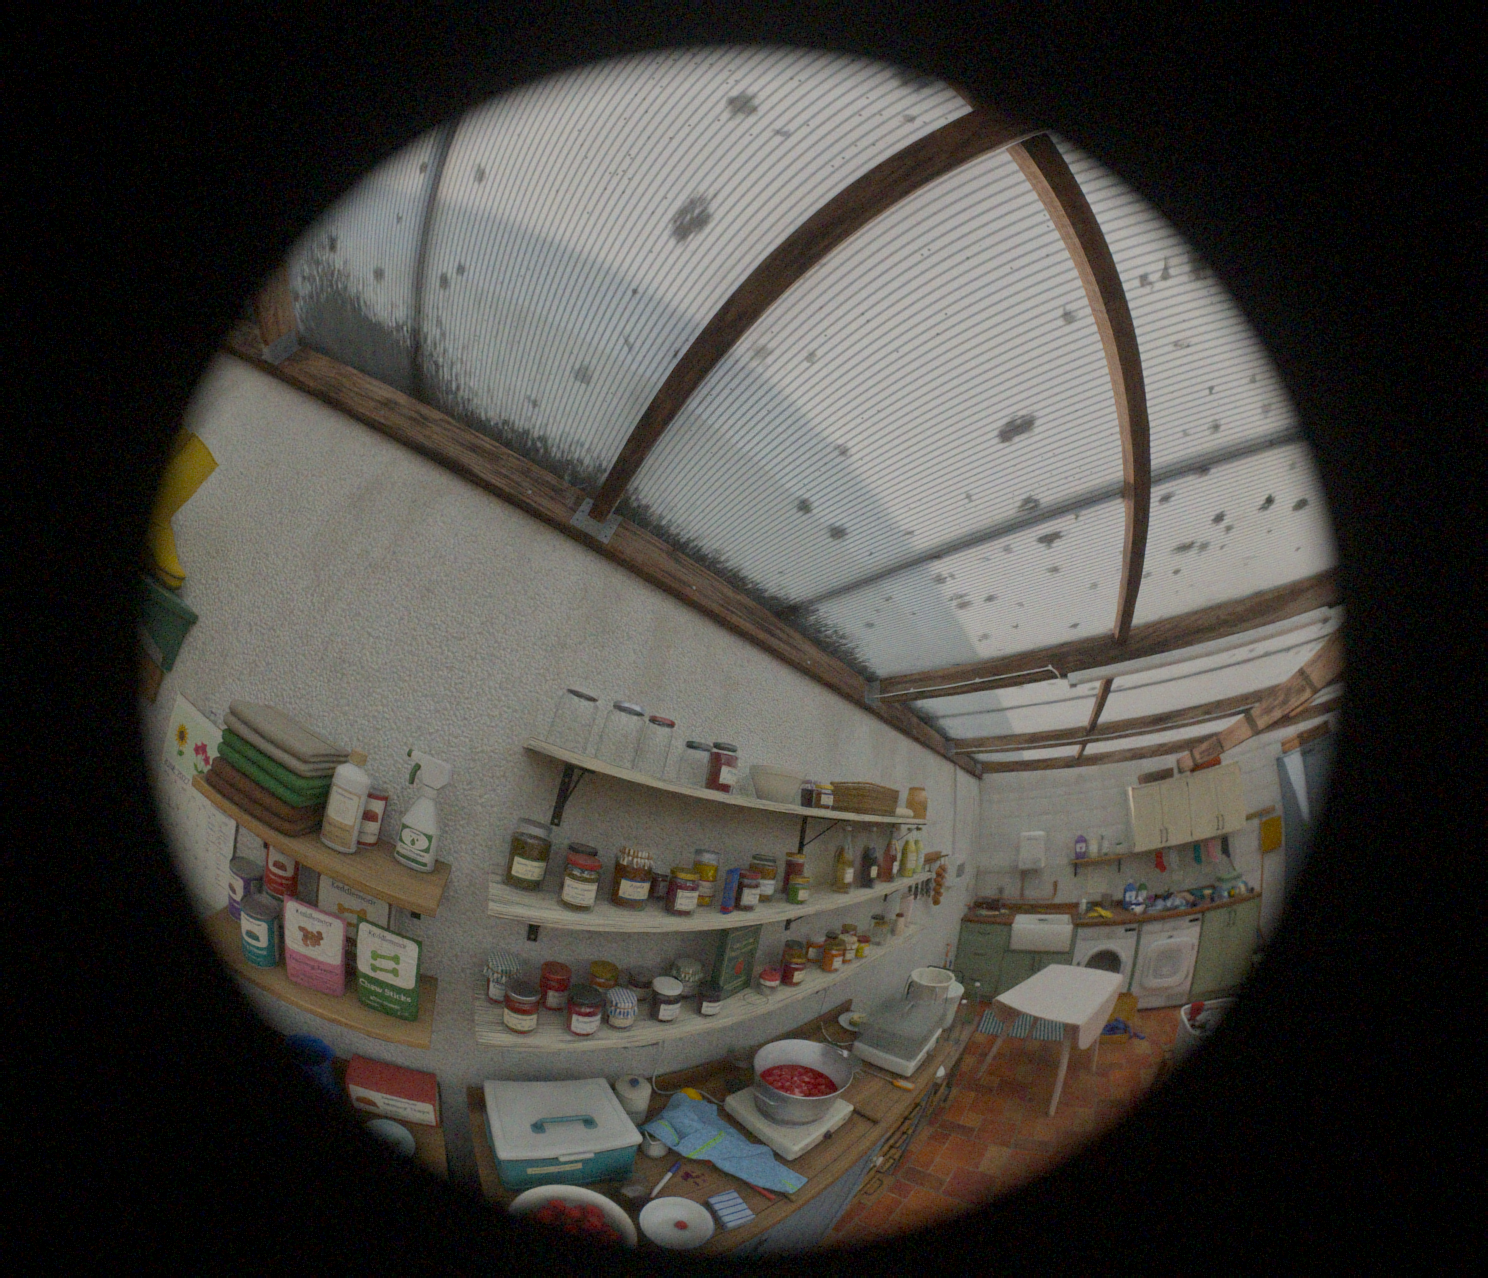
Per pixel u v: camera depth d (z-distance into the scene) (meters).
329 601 0.346
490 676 0.584
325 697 0.318
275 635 0.240
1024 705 1.381
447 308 0.274
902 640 1.138
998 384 0.329
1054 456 0.384
